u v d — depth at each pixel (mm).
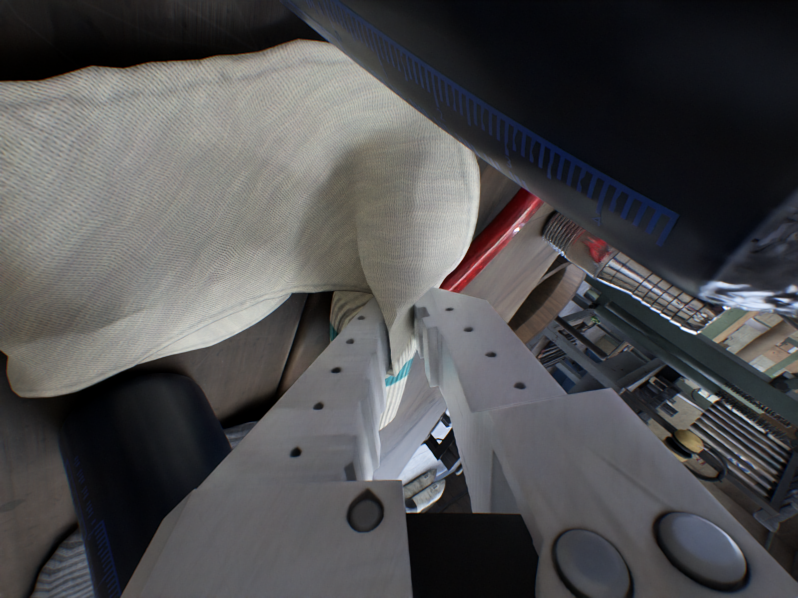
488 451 59
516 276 229
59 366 88
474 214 98
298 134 91
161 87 70
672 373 2529
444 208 93
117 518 93
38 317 79
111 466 99
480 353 82
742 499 5181
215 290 103
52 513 136
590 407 55
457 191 93
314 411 73
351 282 125
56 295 77
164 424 105
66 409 112
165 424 105
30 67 67
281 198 99
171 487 96
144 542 90
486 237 164
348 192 106
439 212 92
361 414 76
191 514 52
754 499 1813
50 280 75
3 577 144
